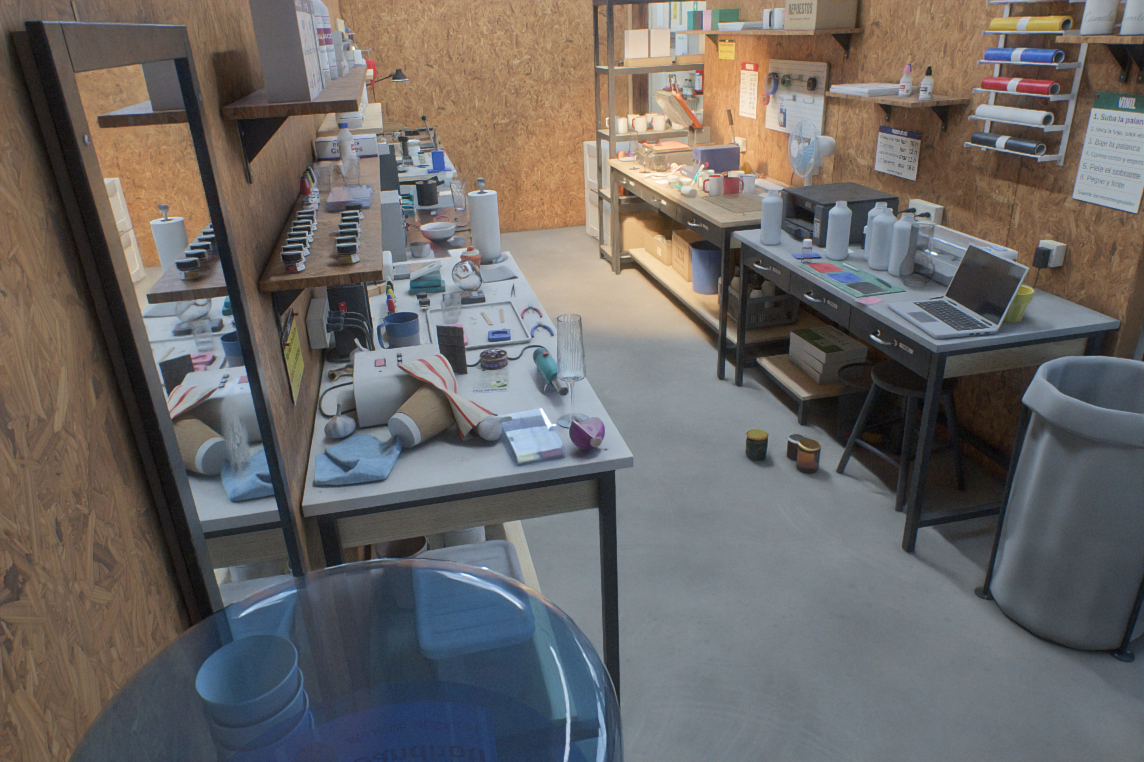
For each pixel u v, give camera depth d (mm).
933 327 2399
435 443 1609
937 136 3134
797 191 3488
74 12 662
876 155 3536
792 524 2834
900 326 2476
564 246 6488
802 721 2047
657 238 5477
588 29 6482
